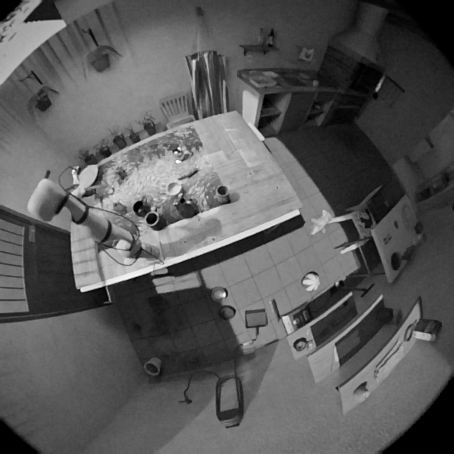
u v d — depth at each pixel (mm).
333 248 1694
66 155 1563
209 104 1791
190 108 1946
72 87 919
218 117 1280
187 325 1581
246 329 1519
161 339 1536
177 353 1471
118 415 584
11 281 991
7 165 609
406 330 300
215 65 1326
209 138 1198
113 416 545
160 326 1590
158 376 1350
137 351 1484
